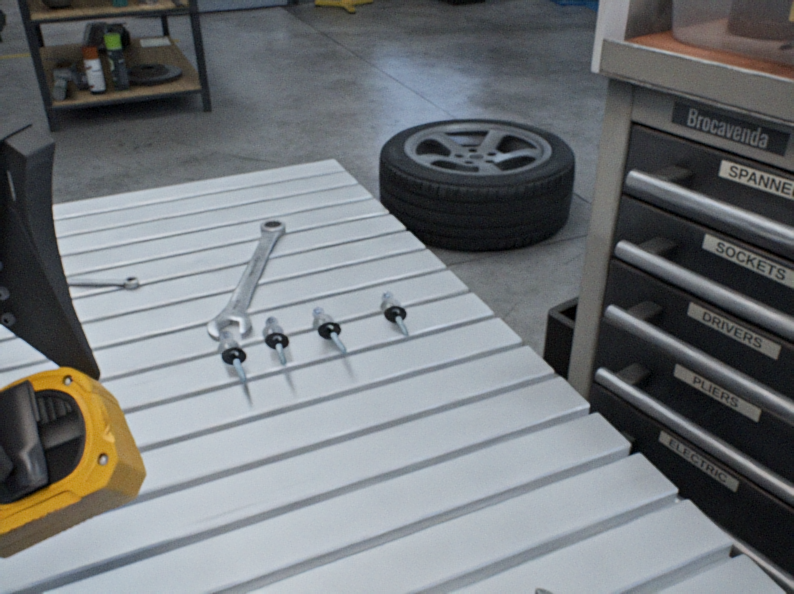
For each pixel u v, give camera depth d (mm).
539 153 2390
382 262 766
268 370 614
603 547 457
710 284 606
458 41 4639
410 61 4239
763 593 429
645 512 494
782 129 557
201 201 899
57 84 3294
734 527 713
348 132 3232
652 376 738
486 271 2191
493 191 2171
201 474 514
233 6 5519
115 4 3187
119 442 338
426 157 2370
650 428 762
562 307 929
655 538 463
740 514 702
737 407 667
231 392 589
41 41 4079
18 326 370
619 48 634
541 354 1839
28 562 452
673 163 642
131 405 577
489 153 2474
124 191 2714
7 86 3887
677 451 741
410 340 659
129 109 3536
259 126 3310
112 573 445
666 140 641
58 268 352
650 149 657
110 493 332
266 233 806
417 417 571
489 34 4794
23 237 338
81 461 328
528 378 602
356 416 563
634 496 492
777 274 596
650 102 642
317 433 547
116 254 786
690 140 629
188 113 3476
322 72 4059
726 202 613
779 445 644
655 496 492
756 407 651
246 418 566
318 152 3030
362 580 439
